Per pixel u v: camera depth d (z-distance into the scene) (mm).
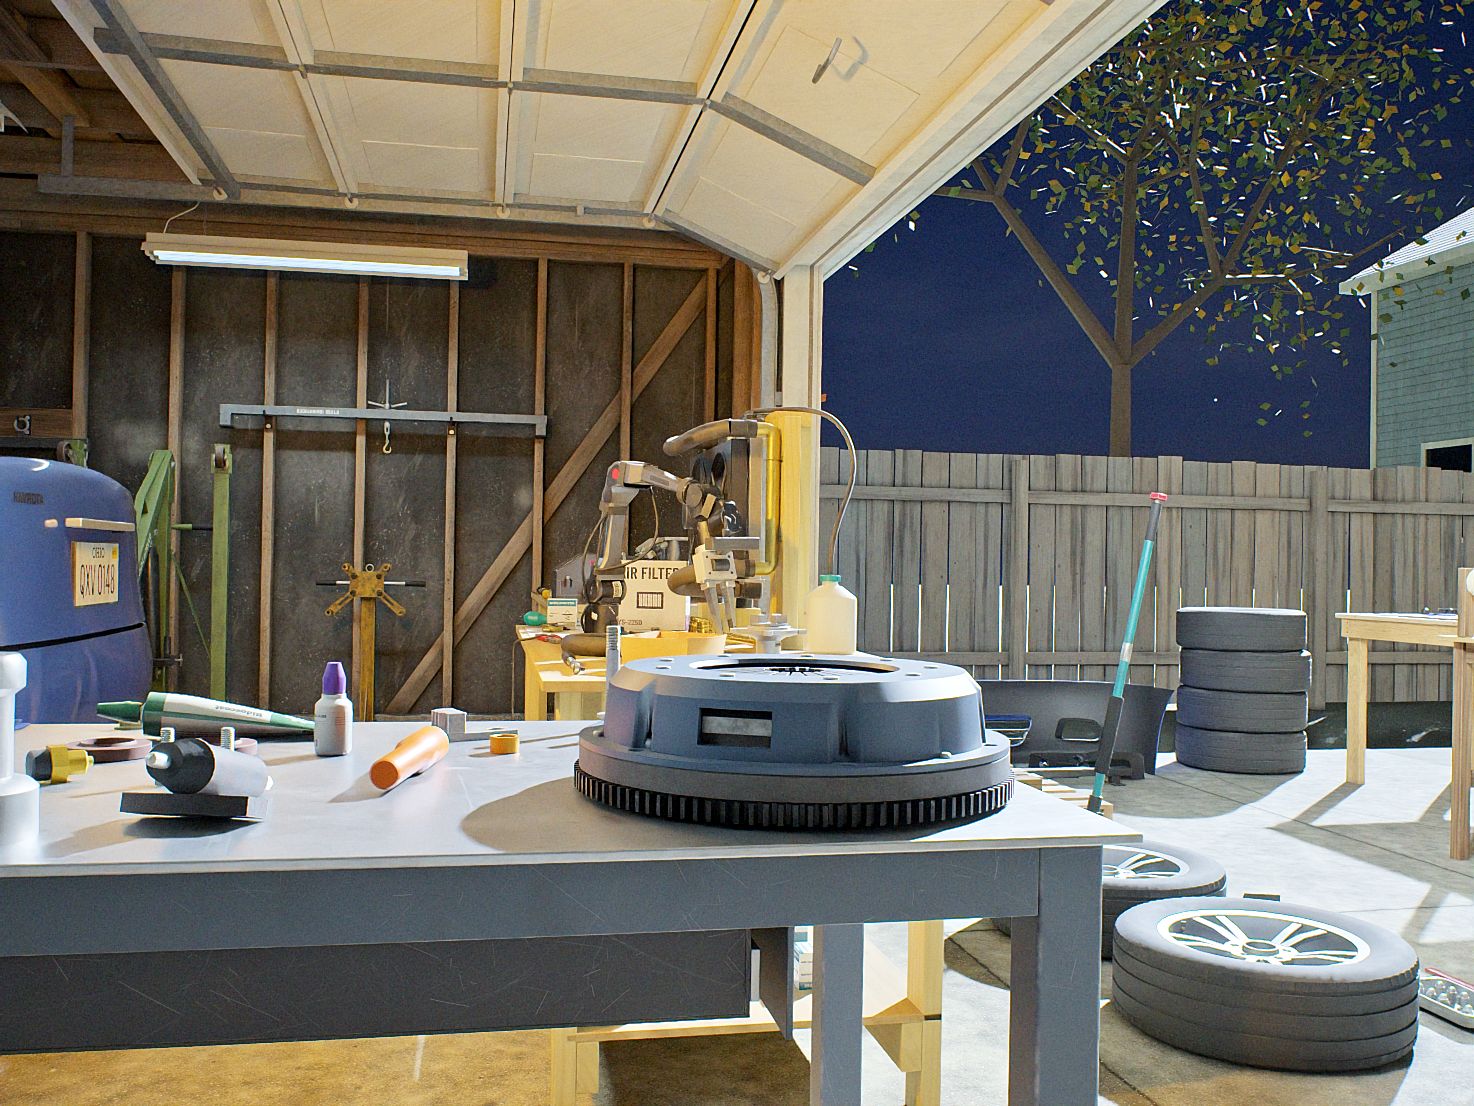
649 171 4228
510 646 6007
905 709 692
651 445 6144
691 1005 656
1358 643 5938
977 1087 2415
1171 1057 2573
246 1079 2391
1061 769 5787
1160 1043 2649
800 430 2938
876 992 2360
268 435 5709
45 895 578
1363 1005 2479
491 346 5995
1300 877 4103
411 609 5916
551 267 6051
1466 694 4368
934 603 8901
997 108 3109
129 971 602
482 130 3841
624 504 3014
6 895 575
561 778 813
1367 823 4996
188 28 3112
